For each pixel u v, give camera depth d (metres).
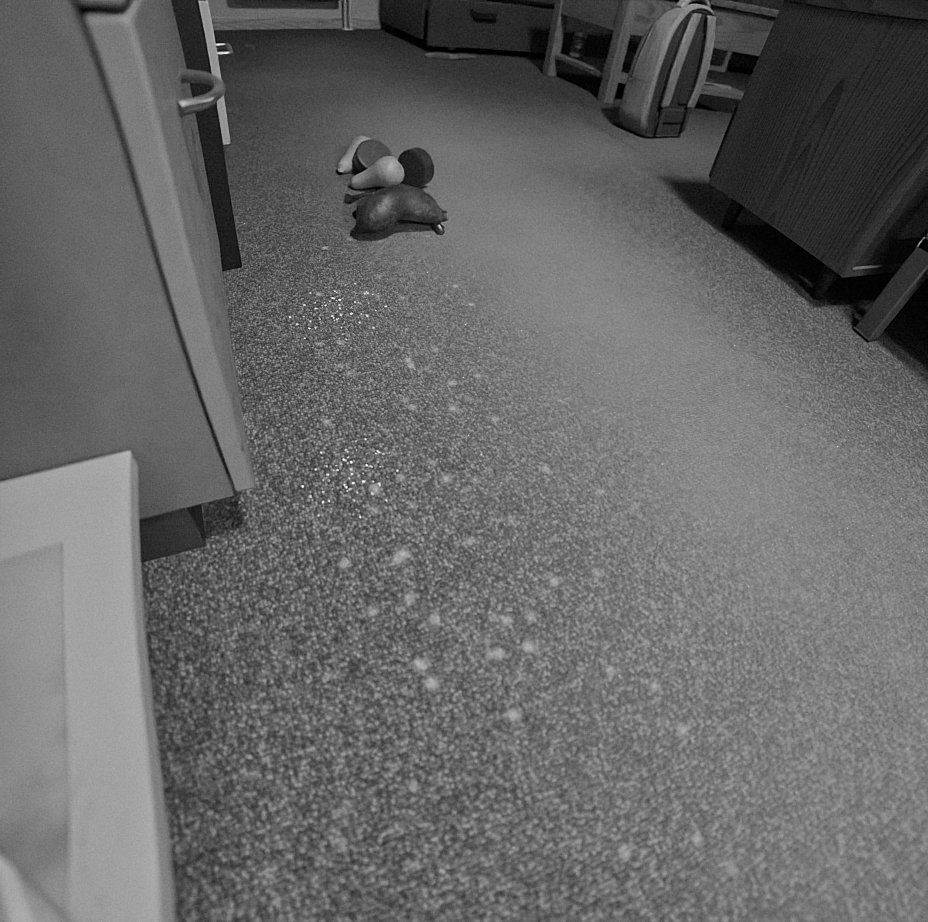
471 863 0.333
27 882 0.187
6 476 0.322
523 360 0.706
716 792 0.375
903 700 0.434
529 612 0.473
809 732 0.410
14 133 0.193
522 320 0.767
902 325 0.954
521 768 0.382
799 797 0.373
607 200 1.133
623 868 0.336
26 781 0.212
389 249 0.869
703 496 0.583
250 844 0.325
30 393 0.287
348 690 0.411
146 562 0.461
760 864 0.341
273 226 0.898
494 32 2.268
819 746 0.402
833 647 0.467
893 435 0.703
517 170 1.194
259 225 0.898
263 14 2.502
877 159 0.739
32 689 0.238
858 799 0.374
